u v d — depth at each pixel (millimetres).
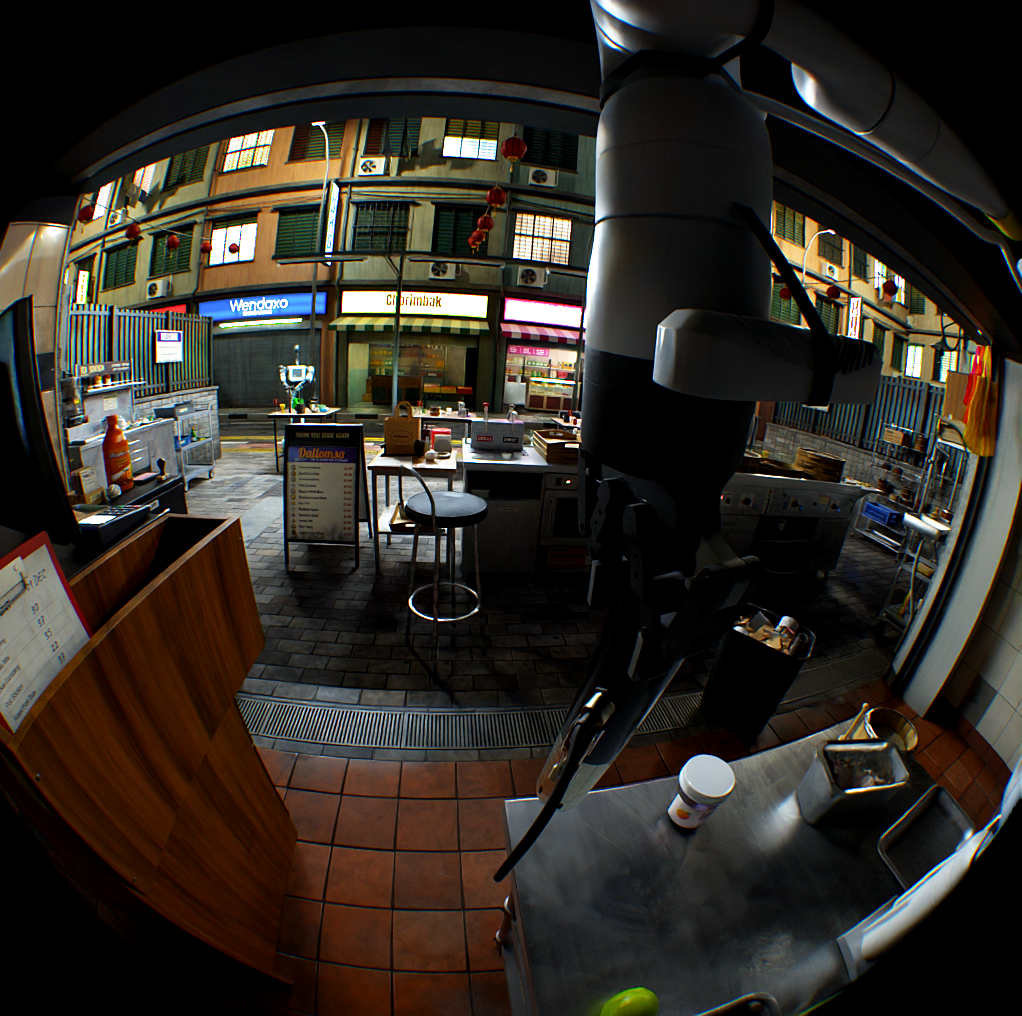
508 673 1868
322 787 1149
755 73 421
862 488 2855
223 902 457
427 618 1749
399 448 2720
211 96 403
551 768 358
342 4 301
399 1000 501
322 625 2047
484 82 554
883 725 512
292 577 2469
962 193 61
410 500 1726
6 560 223
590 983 230
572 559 2651
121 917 318
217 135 571
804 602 2621
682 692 1773
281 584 2369
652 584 175
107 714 264
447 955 668
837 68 51
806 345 84
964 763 926
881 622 2140
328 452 2604
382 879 874
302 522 2621
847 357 92
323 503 2632
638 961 251
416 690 1699
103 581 409
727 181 92
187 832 452
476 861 978
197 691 458
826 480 2753
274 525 3218
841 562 3389
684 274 109
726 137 84
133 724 305
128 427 2697
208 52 273
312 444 2573
